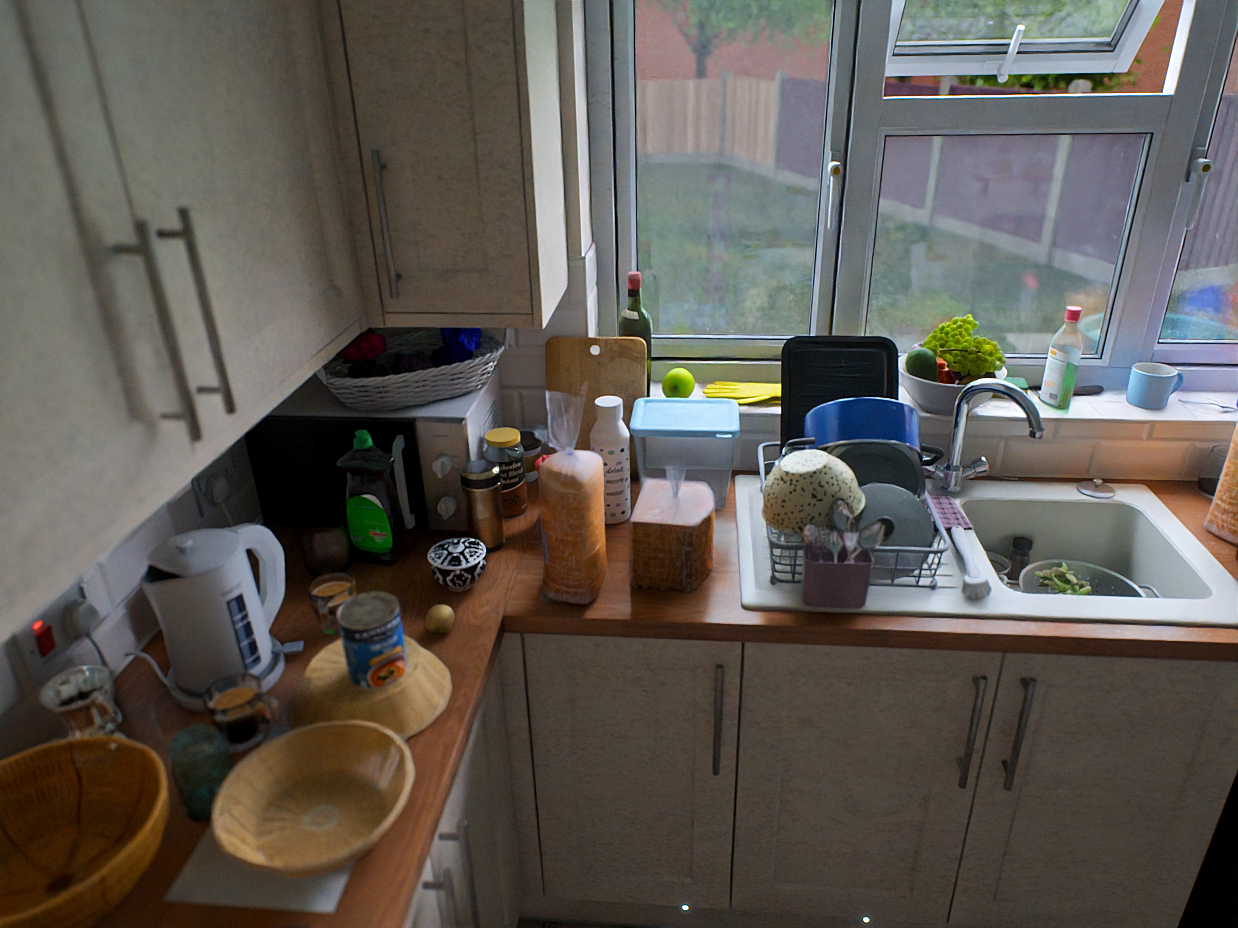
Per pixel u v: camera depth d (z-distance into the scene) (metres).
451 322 1.634
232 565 1.311
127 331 0.958
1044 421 1.947
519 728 1.705
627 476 1.816
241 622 1.340
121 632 1.452
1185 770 1.612
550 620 1.561
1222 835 1.671
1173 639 1.467
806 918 1.947
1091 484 1.929
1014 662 1.535
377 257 1.588
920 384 1.920
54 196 0.855
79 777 1.238
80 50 0.877
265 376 1.262
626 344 1.936
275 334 1.288
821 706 1.623
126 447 0.961
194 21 1.080
